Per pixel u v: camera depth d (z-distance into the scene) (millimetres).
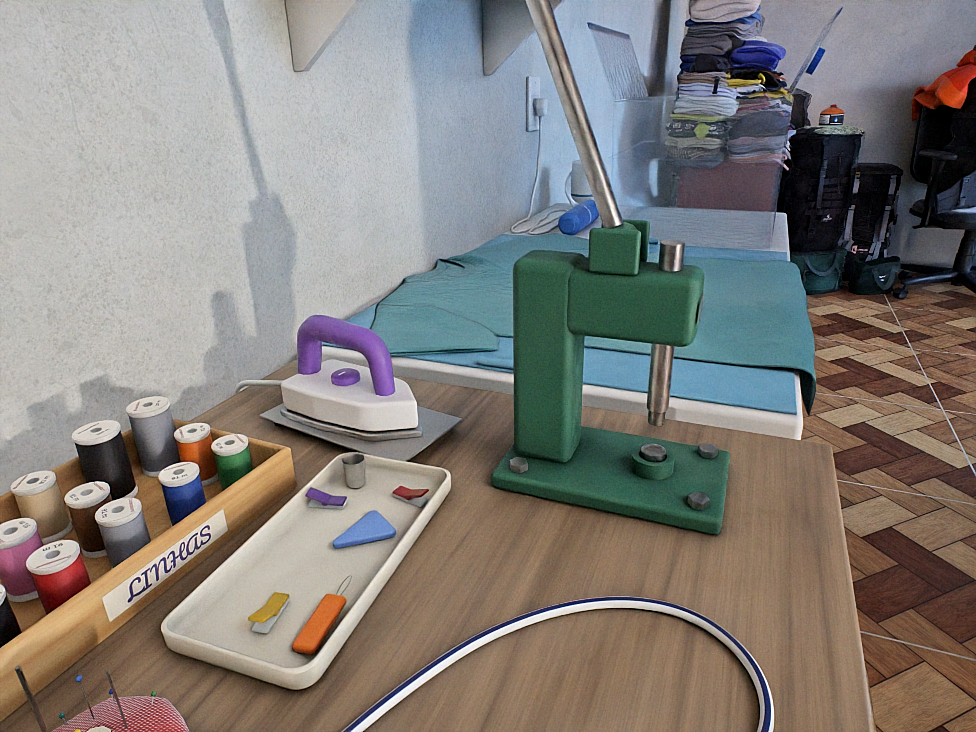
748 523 451
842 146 3110
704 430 573
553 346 463
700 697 324
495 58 1226
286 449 489
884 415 2139
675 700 323
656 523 453
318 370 601
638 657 347
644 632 363
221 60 657
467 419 602
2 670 316
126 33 558
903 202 3607
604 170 422
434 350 766
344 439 551
